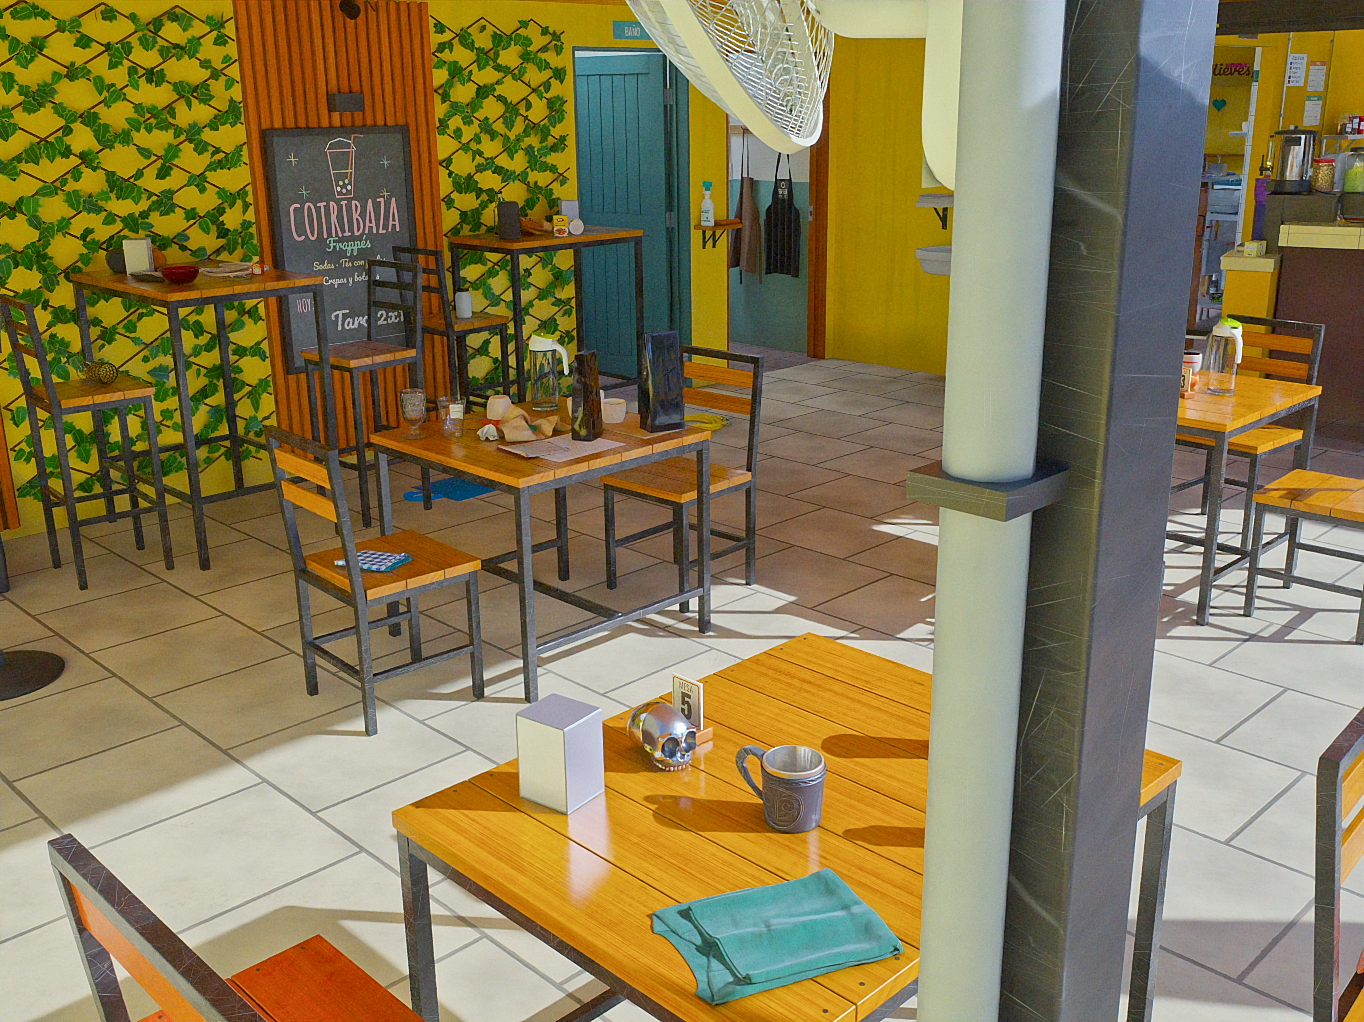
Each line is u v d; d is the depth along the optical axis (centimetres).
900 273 880.5
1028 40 80.9
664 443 423.7
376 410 609.2
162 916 302.5
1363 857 319.0
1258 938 289.1
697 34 91.4
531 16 701.8
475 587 400.4
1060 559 94.2
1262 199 753.6
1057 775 98.3
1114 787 102.0
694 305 830.7
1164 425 95.5
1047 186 84.3
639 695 411.1
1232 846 324.4
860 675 251.0
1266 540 544.3
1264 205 754.8
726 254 841.7
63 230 555.6
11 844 332.9
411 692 415.4
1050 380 91.6
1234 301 728.1
